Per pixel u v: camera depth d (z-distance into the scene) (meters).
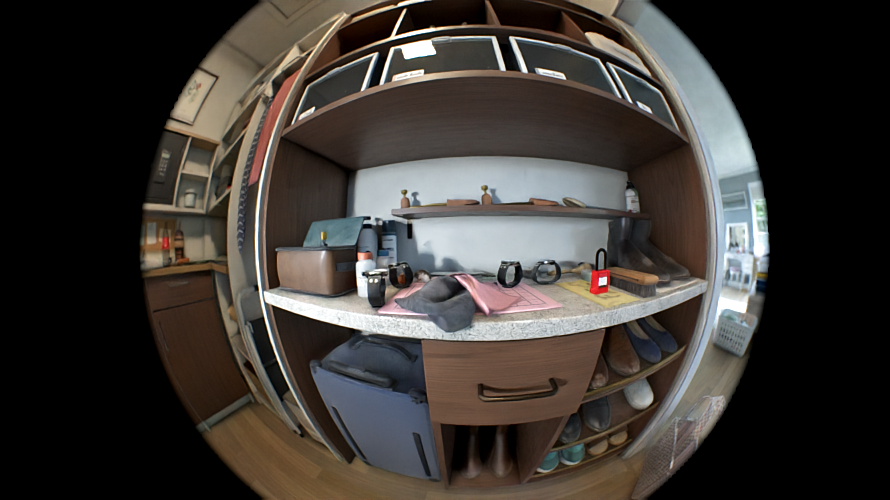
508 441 0.460
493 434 0.506
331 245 0.412
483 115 0.369
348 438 0.352
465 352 0.242
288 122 0.305
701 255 0.198
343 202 0.642
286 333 0.340
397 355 0.468
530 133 0.430
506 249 0.607
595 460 0.242
